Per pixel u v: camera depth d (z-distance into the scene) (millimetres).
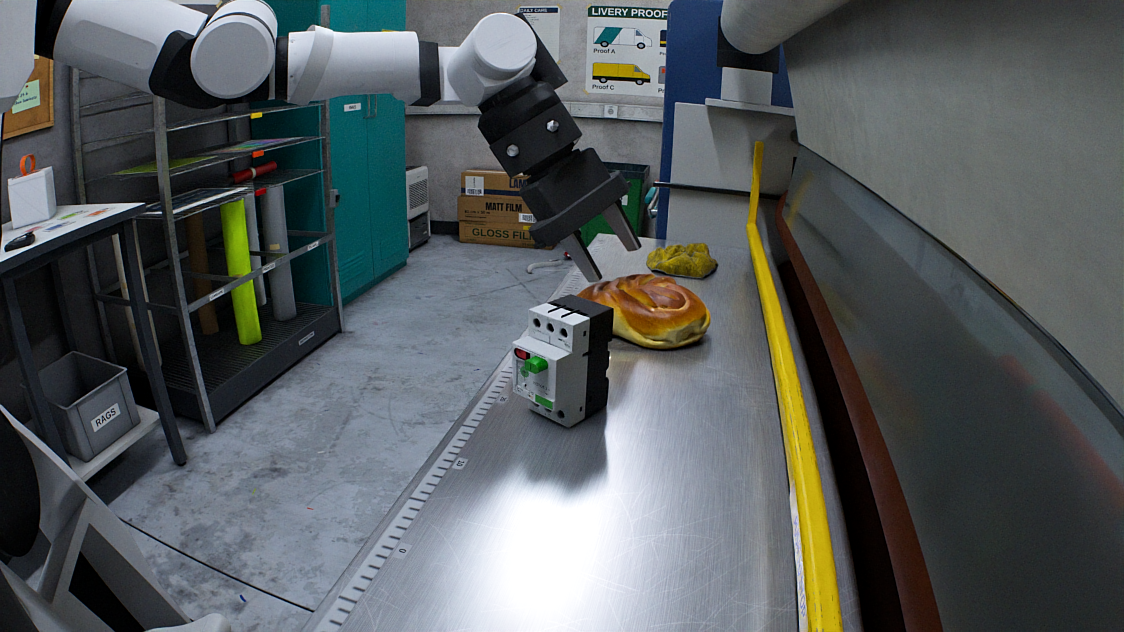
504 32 534
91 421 1417
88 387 1687
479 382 2415
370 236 3276
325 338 2683
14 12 218
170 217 1632
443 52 607
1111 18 84
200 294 2325
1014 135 171
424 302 3210
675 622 300
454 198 4425
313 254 2892
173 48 399
